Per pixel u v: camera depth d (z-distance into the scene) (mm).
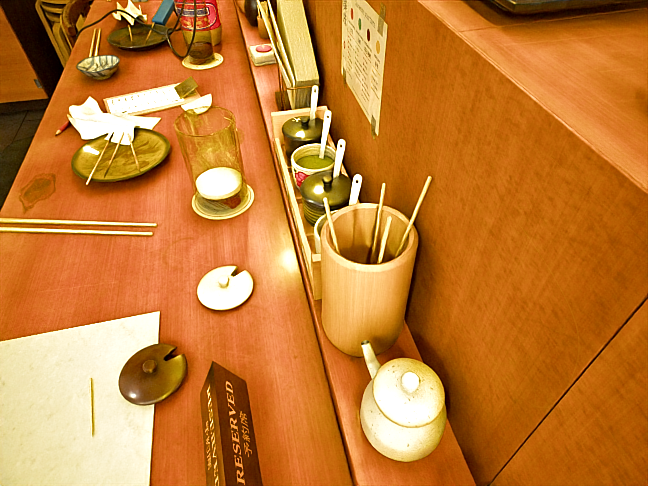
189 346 485
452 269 330
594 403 204
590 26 269
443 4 303
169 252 588
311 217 541
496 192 253
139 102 875
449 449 378
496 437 307
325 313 423
